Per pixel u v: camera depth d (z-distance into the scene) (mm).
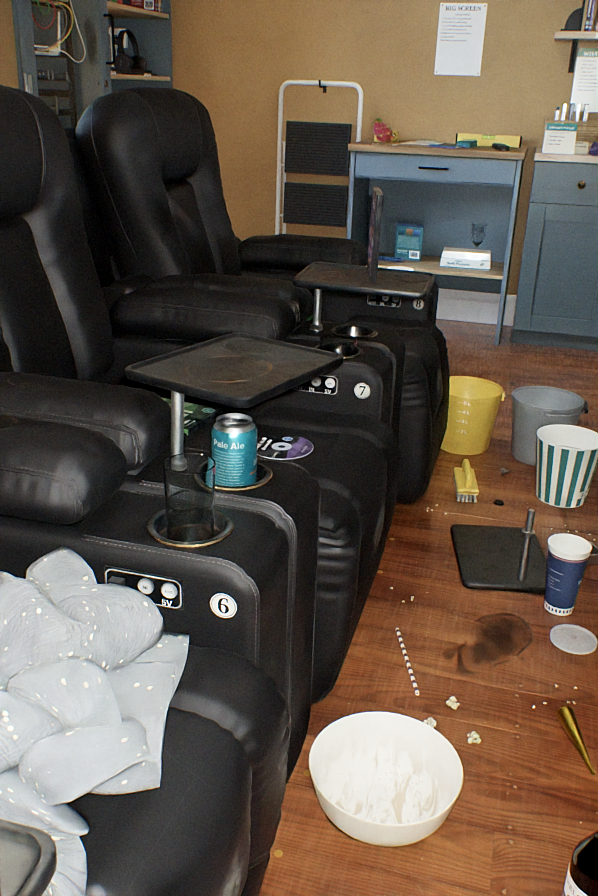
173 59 4251
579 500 2382
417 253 4066
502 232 4092
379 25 3942
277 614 1126
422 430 2154
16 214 1649
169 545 1049
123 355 1913
